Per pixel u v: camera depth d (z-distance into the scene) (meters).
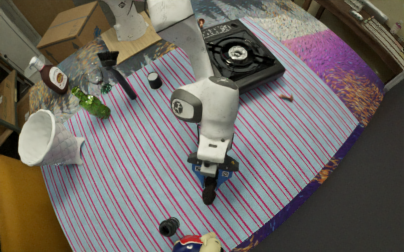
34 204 0.689
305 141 0.628
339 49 0.800
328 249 0.260
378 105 0.679
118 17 0.680
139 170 0.606
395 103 0.503
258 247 0.490
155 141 0.641
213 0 0.934
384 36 0.967
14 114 1.103
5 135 1.021
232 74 0.631
